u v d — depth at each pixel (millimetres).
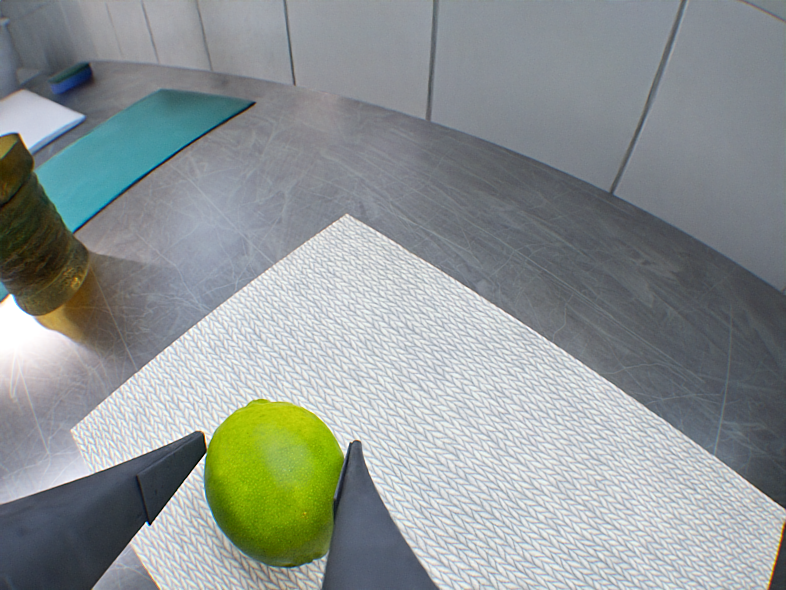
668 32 191
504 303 234
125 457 165
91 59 756
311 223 279
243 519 110
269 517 110
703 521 140
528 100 302
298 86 449
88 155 369
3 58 646
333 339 213
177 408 185
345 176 315
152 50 572
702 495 149
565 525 149
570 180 321
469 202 295
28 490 148
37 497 63
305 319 221
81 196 314
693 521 141
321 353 208
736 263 262
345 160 331
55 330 217
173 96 456
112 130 405
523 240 269
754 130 191
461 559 143
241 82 474
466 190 304
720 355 206
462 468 169
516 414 186
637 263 258
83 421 175
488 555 144
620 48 223
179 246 266
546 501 157
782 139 178
